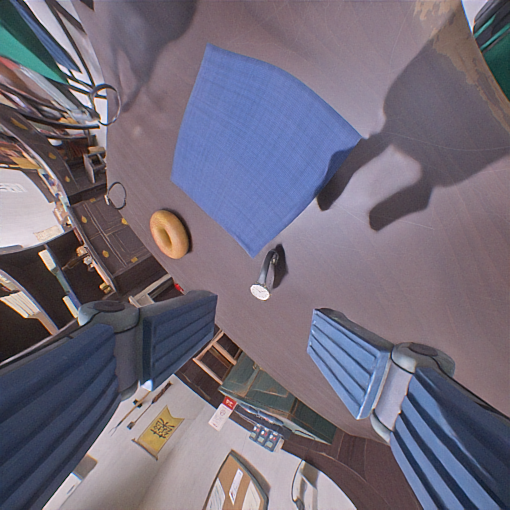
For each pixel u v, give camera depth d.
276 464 0.614
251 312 0.342
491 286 0.105
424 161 0.099
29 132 1.130
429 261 0.131
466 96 0.072
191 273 0.392
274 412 0.582
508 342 0.120
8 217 1.188
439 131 0.083
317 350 0.065
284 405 0.583
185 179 0.240
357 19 0.076
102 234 1.275
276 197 0.183
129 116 0.230
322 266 0.199
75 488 0.867
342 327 0.051
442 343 0.156
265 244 0.226
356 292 0.192
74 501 0.859
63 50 0.152
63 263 1.320
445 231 0.112
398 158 0.109
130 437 1.036
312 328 0.072
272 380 0.762
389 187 0.124
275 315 0.304
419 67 0.074
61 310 1.153
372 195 0.134
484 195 0.085
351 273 0.184
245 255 0.260
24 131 1.116
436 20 0.068
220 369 1.869
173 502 0.770
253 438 0.691
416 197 0.115
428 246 0.126
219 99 0.152
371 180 0.129
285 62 0.107
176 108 0.182
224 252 0.283
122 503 0.916
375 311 0.191
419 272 0.141
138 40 0.149
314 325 0.071
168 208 0.304
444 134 0.082
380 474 0.402
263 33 0.098
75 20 0.953
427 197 0.110
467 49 0.068
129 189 0.353
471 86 0.070
